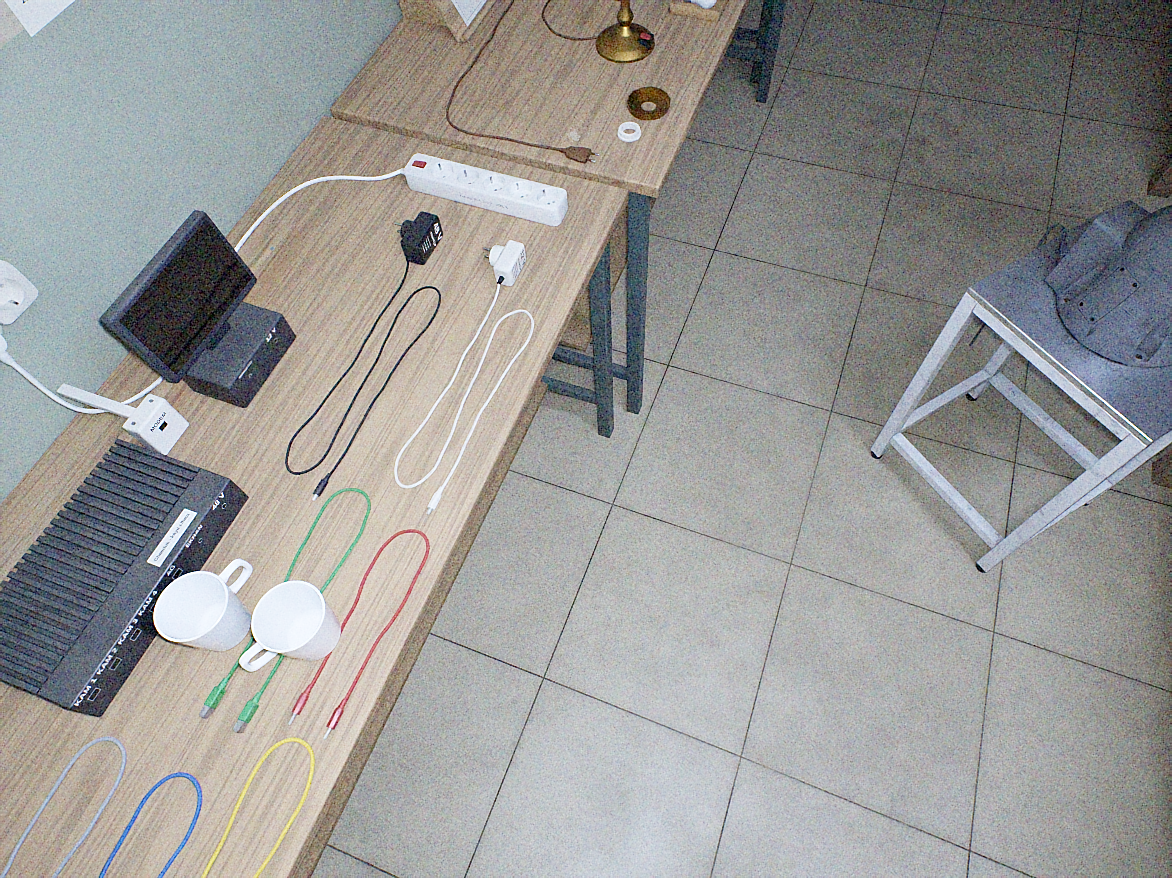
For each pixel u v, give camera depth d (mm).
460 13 1611
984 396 2127
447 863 1620
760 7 3061
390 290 1290
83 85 1060
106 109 1100
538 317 1247
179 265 1056
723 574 1904
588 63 1568
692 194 2569
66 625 955
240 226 1379
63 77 1032
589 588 1901
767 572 1902
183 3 1168
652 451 2087
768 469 2044
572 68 1563
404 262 1320
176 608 964
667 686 1776
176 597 960
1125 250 1299
